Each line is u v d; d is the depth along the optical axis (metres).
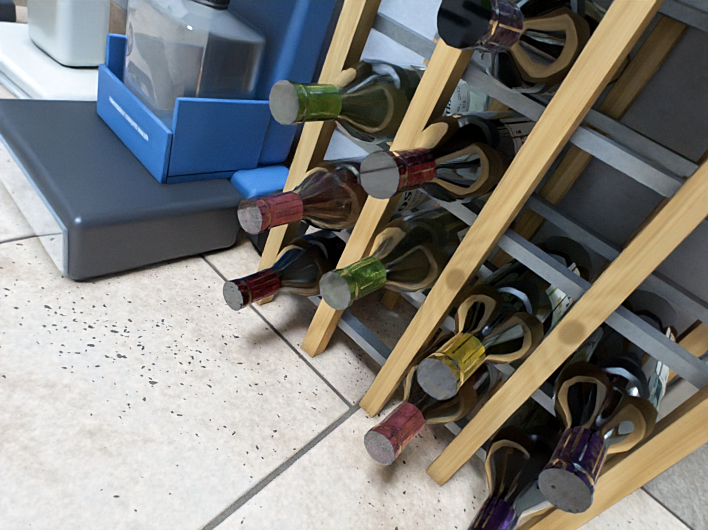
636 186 0.507
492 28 0.240
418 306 0.628
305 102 0.334
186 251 0.596
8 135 0.541
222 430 0.446
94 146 0.575
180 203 0.551
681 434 0.328
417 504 0.461
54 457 0.376
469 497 0.488
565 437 0.315
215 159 0.596
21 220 0.560
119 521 0.358
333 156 0.756
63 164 0.526
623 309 0.362
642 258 0.313
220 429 0.446
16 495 0.347
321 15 0.562
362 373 0.569
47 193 0.493
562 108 0.318
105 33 0.817
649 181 0.318
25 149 0.526
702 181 0.282
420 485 0.478
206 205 0.573
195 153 0.568
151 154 0.559
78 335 0.469
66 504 0.354
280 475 0.433
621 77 0.435
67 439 0.390
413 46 0.395
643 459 0.349
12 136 0.538
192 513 0.381
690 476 0.642
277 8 0.561
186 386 0.468
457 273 0.403
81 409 0.413
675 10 0.383
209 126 0.556
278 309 0.602
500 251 0.556
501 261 0.558
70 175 0.515
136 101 0.556
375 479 0.465
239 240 0.684
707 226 0.478
